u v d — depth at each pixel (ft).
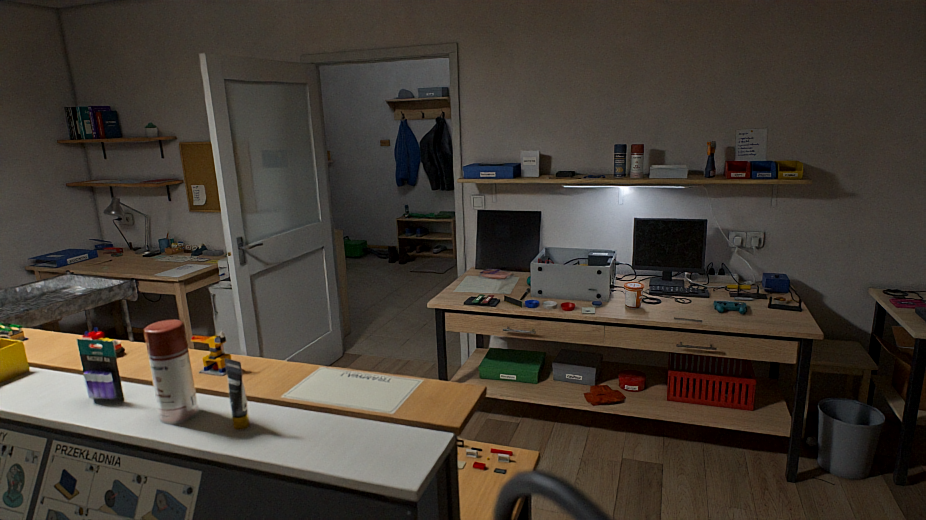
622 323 9.047
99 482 4.091
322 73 23.978
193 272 12.611
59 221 14.595
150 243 15.188
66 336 4.912
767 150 9.941
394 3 11.472
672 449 9.729
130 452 4.072
